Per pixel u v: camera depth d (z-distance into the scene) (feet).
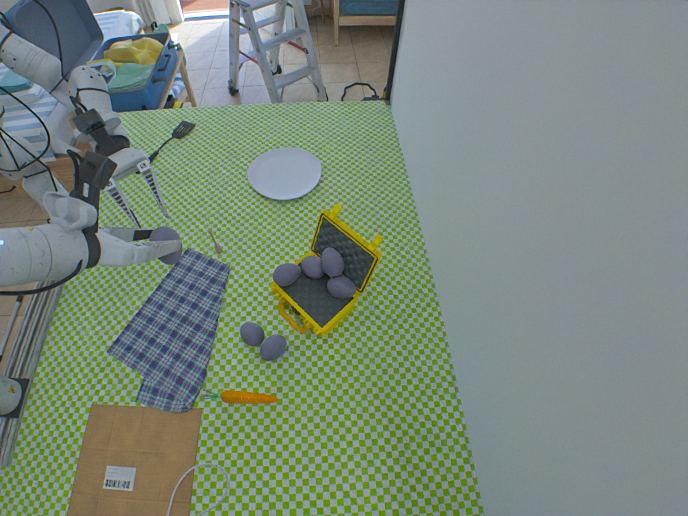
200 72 9.607
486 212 2.228
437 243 3.212
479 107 2.230
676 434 0.932
